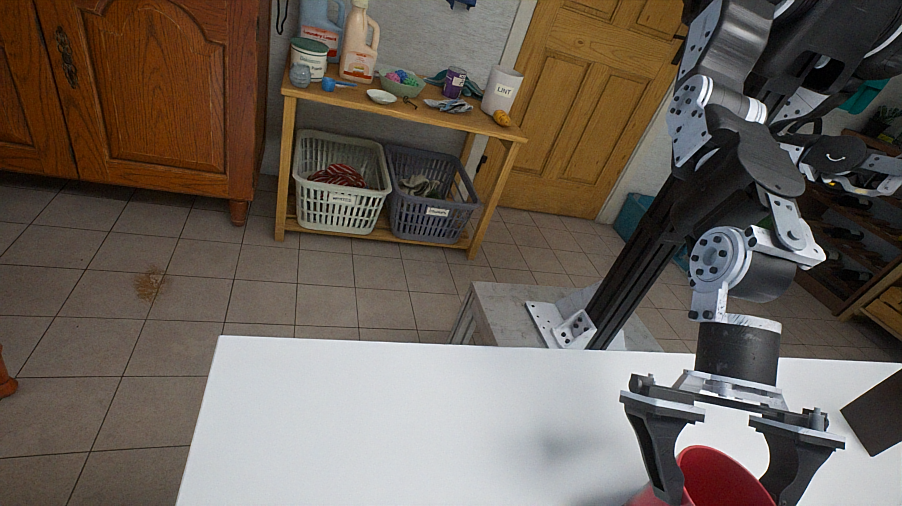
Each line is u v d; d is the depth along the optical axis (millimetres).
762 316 2408
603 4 1940
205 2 1225
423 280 1807
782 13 571
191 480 333
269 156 2037
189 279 1455
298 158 1746
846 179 725
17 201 1509
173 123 1402
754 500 365
